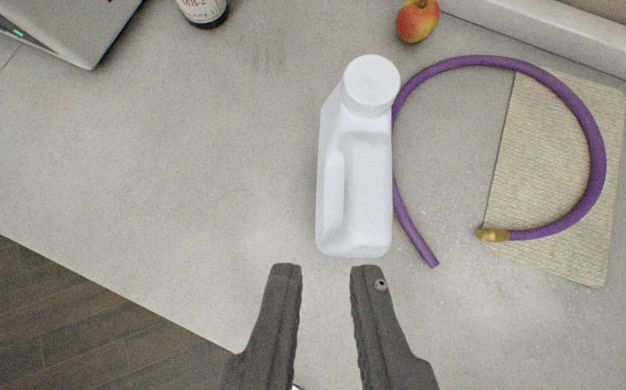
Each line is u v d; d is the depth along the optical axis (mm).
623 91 363
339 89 158
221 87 357
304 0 388
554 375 289
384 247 126
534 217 322
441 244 317
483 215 325
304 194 327
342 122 150
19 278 1071
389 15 384
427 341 295
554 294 307
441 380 287
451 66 357
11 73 357
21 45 367
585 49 349
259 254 312
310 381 285
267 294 72
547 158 338
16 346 1019
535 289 307
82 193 324
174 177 330
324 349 292
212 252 312
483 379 287
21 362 1008
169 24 376
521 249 314
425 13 321
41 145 337
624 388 287
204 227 318
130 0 352
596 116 351
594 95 358
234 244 314
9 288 1063
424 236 319
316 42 373
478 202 328
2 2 245
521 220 321
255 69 363
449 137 346
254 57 367
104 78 357
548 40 359
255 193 327
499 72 367
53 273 1077
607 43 333
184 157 336
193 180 329
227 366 52
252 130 344
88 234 314
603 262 312
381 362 53
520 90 358
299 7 385
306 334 295
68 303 1054
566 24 337
